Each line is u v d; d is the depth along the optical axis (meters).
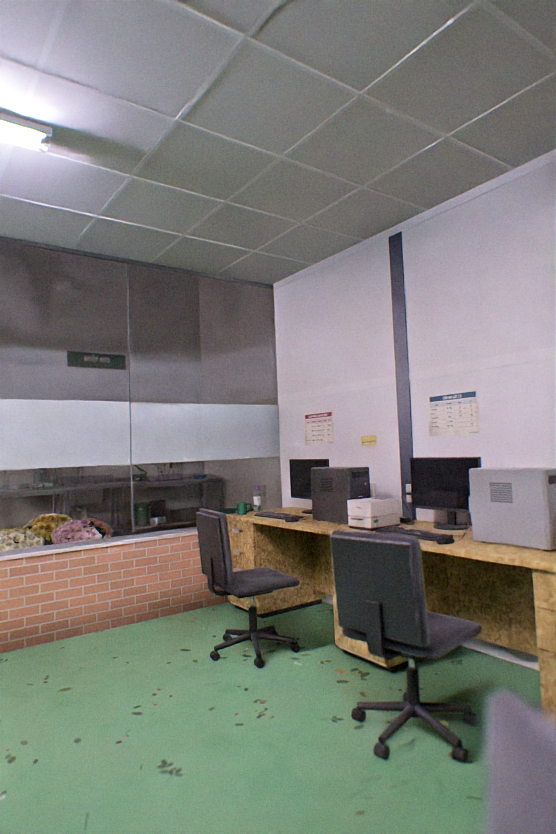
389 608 2.152
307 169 2.989
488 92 2.390
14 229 3.623
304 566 4.284
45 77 2.191
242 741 2.333
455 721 2.433
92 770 2.160
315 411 4.514
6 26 1.926
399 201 3.424
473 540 2.780
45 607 3.682
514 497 2.562
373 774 2.063
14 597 3.576
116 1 1.838
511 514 2.574
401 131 2.662
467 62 2.196
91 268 8.446
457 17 1.959
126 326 8.710
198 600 4.346
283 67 2.185
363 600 2.239
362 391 4.062
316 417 4.491
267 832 1.772
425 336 3.582
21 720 2.596
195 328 9.439
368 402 4.010
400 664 3.025
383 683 2.851
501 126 2.651
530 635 2.869
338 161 2.918
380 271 3.918
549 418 2.901
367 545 2.206
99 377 8.397
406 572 2.086
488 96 2.418
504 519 2.603
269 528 4.116
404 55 2.144
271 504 7.672
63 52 2.059
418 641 2.072
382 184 3.193
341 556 2.304
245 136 2.654
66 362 8.123
